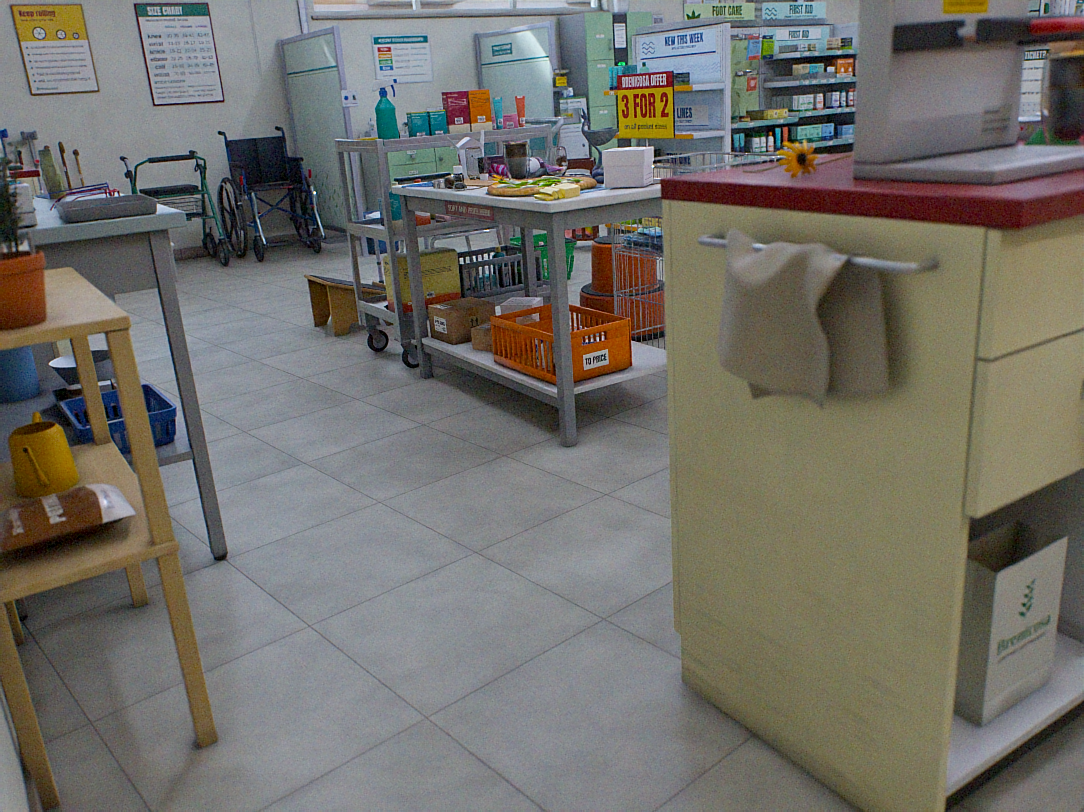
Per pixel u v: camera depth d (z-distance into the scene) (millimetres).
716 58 5732
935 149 1273
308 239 6844
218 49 7090
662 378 3546
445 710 1708
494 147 4741
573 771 1533
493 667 1826
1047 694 1458
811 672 1435
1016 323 1075
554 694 1732
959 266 1067
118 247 2050
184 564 2332
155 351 4484
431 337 3679
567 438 2916
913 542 1213
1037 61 4127
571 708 1690
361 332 4581
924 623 1229
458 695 1748
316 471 2870
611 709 1679
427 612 2038
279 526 2509
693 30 5842
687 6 5993
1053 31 1095
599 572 2157
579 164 6285
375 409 3414
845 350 1202
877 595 1286
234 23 7109
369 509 2576
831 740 1433
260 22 7209
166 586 1548
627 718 1653
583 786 1499
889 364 1180
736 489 1485
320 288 4729
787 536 1411
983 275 1049
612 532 2347
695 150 6072
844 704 1391
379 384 3714
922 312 1122
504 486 2666
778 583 1452
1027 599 1379
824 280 1136
